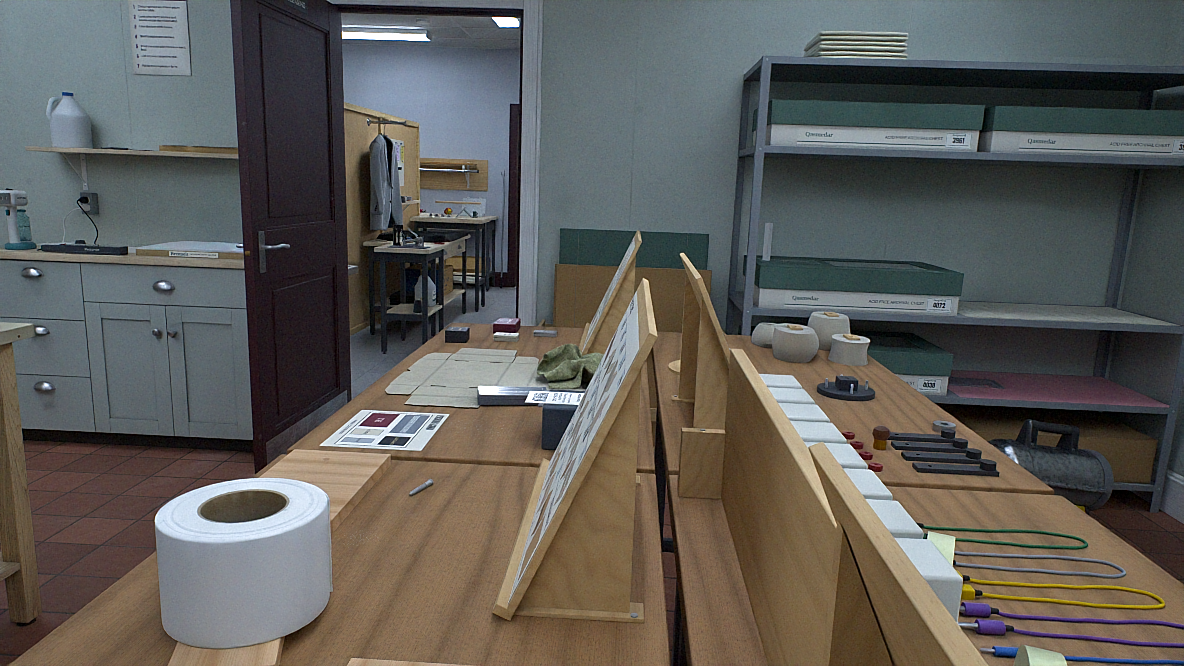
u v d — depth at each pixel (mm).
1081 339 3799
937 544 762
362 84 9247
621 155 3746
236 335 3517
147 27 3745
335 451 1234
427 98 9238
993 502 1172
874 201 3725
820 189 3727
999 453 1396
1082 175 3652
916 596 279
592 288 3700
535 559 793
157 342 3544
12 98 3850
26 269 3495
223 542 698
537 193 3785
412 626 796
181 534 707
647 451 1339
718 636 797
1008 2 3526
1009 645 801
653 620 822
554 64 3682
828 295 3282
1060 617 851
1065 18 3527
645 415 1546
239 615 714
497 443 1353
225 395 3584
